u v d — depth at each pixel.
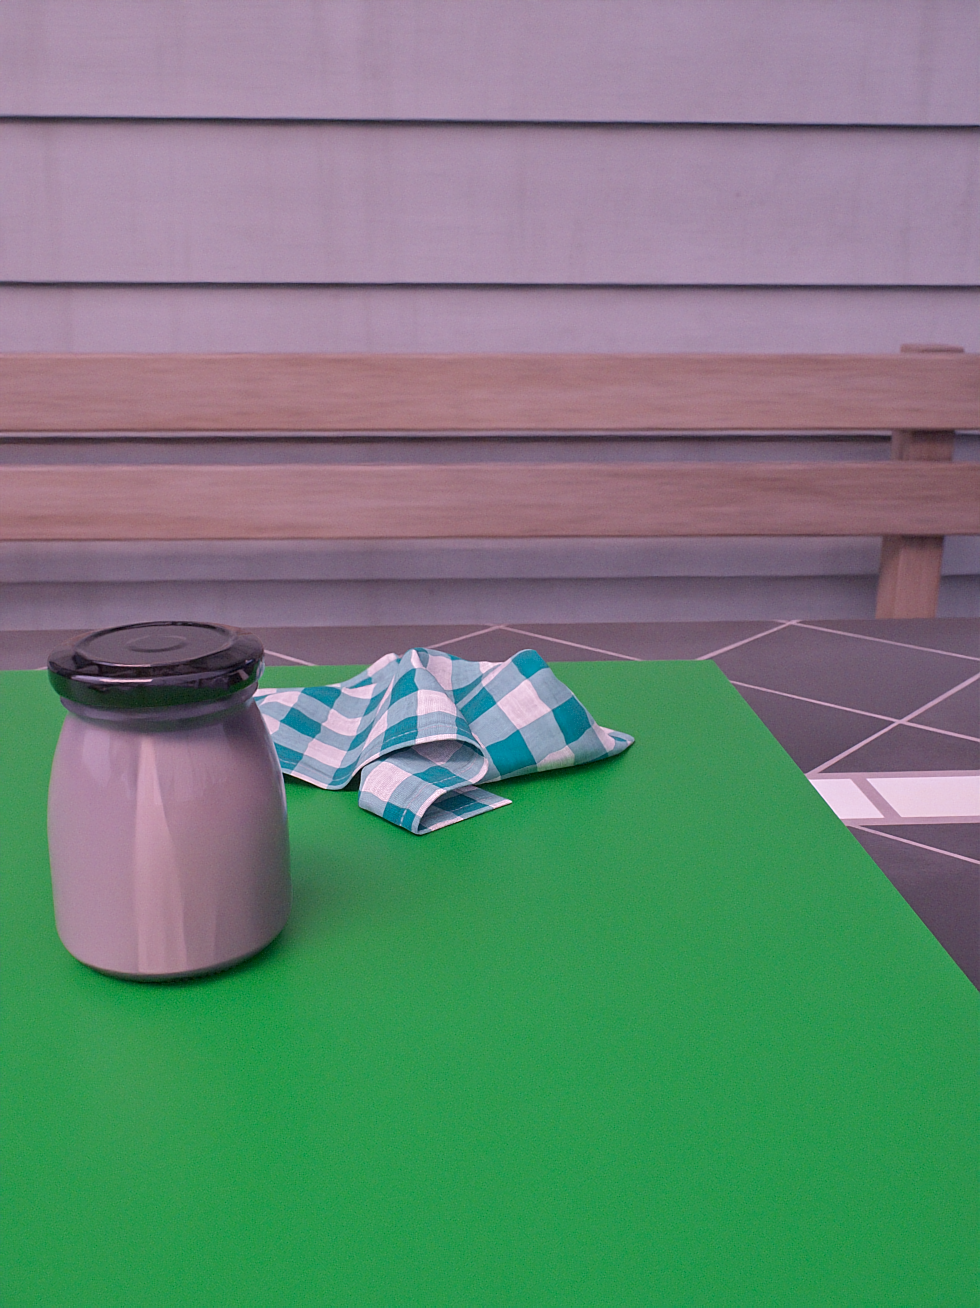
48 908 0.414
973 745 0.563
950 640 0.723
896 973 0.378
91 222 1.244
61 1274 0.264
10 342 1.275
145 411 1.155
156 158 1.235
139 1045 0.341
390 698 0.532
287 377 1.152
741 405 1.180
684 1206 0.283
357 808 0.492
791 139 1.262
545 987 0.370
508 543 1.353
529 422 1.175
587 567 1.363
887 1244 0.273
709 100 1.237
